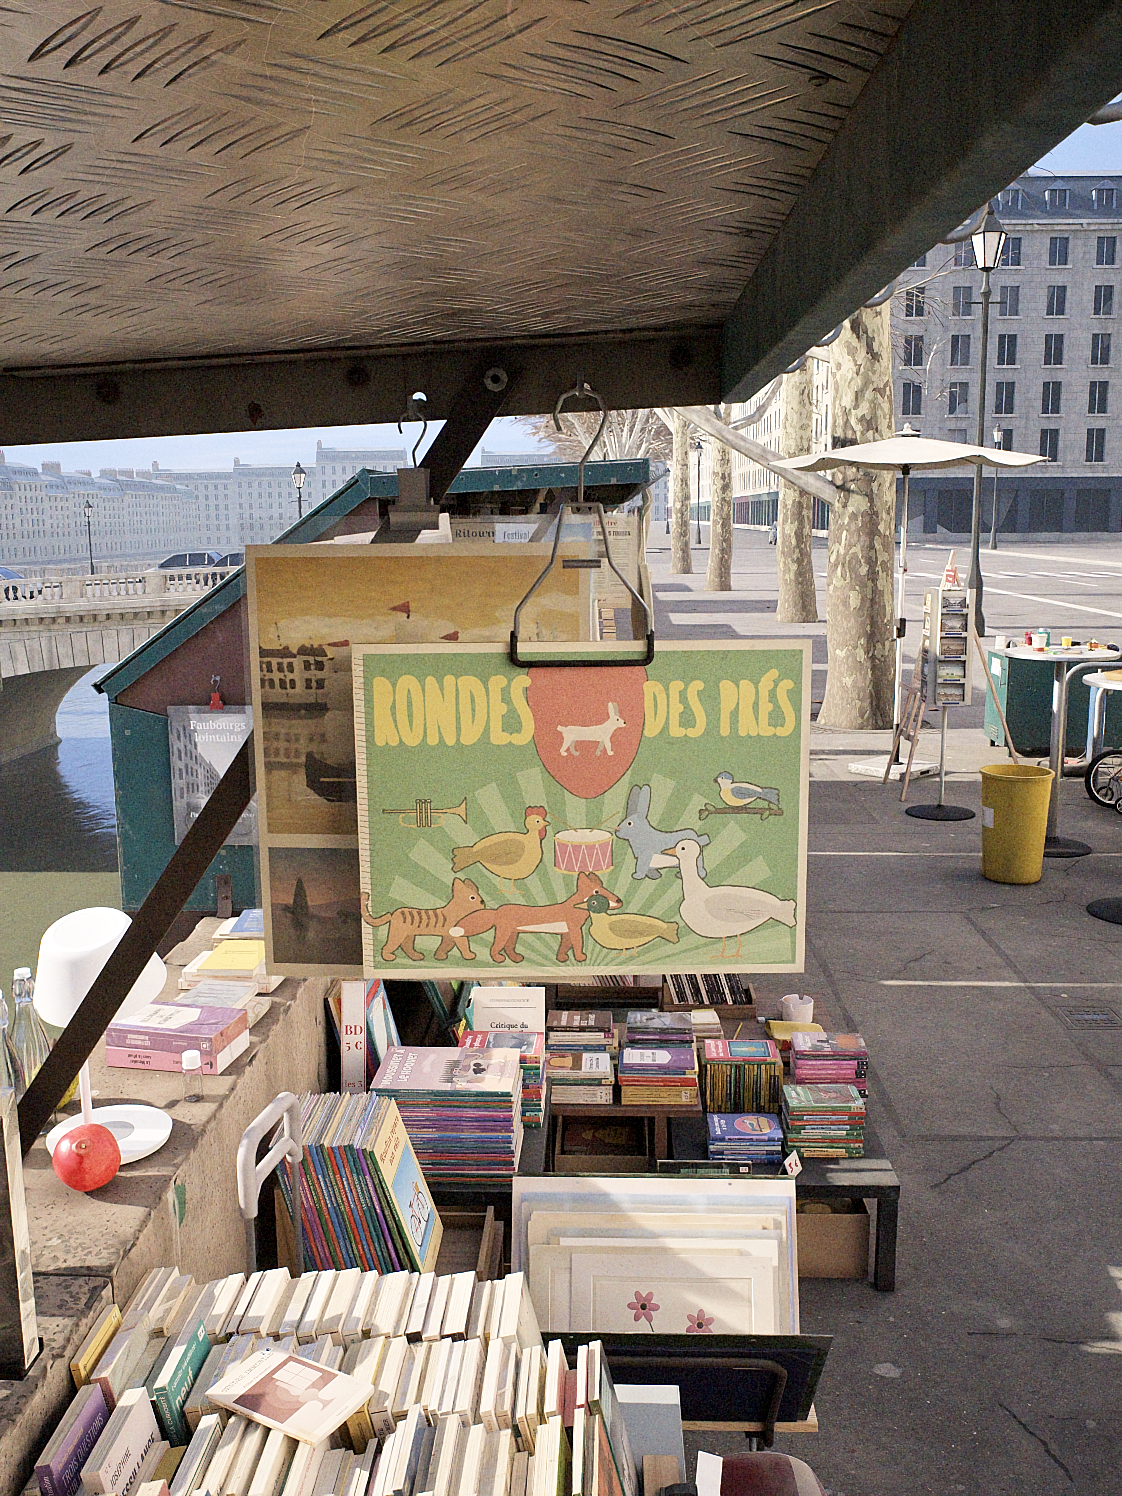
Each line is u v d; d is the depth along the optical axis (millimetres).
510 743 841
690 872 857
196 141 388
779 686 836
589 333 837
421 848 852
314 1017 2874
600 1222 2383
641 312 768
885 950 5652
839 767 9730
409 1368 1614
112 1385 1549
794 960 868
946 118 284
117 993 950
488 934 863
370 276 613
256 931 2910
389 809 847
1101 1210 3525
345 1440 1559
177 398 886
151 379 884
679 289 695
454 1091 2666
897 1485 2529
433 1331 1679
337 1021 2968
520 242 556
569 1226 2383
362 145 401
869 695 11402
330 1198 2345
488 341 841
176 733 3143
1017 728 10001
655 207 504
